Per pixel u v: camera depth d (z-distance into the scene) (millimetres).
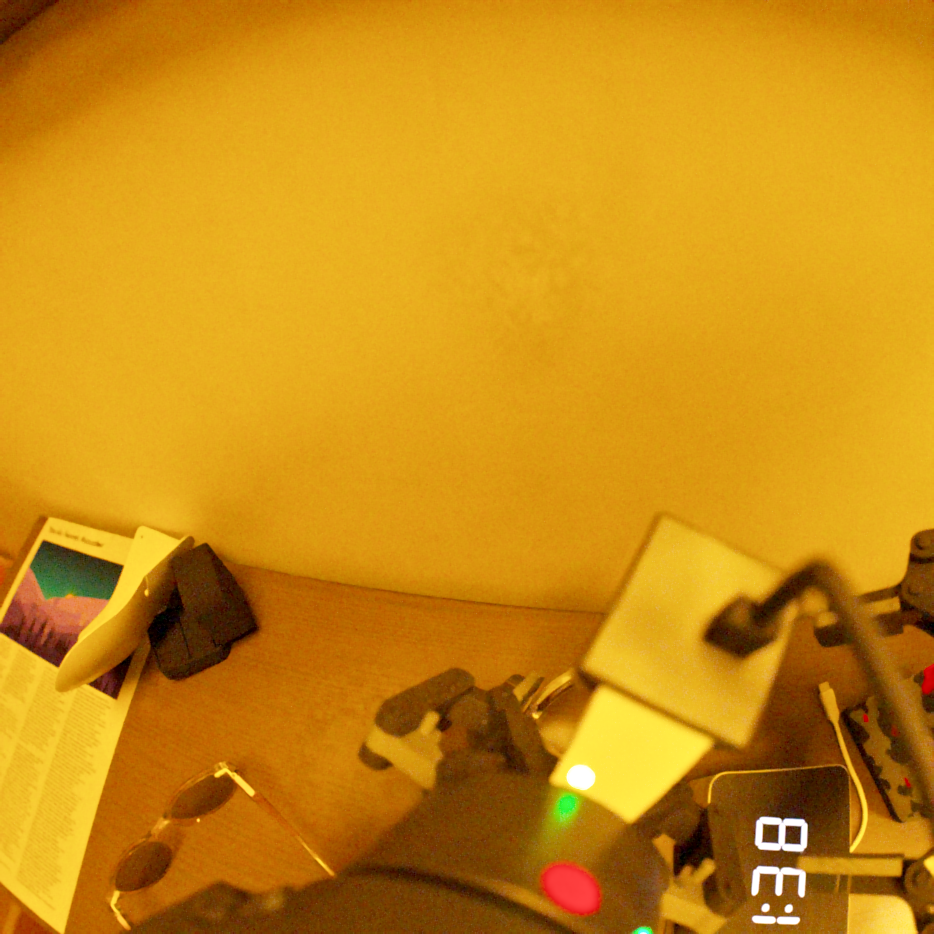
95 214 143
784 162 103
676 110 101
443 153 123
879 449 177
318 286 167
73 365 219
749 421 183
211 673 297
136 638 255
